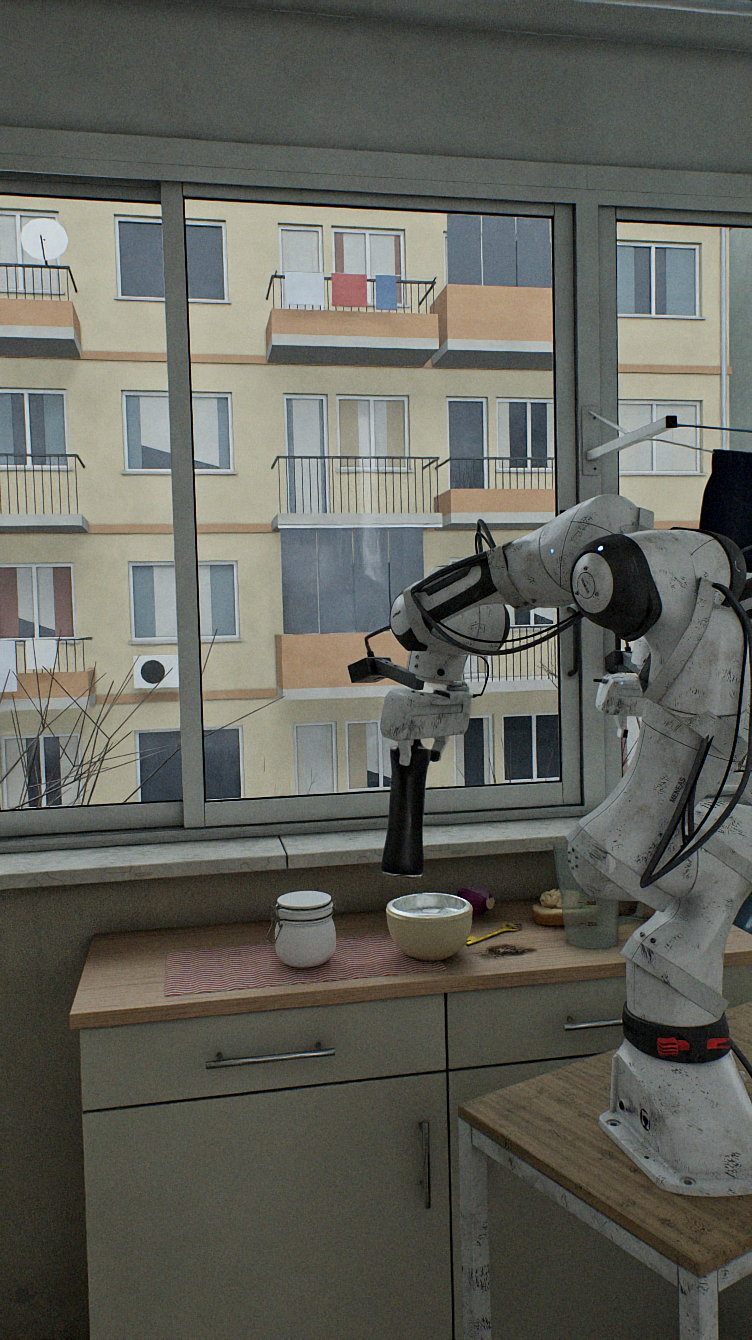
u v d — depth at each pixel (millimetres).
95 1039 1508
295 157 1961
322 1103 1578
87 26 1902
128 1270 1533
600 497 1193
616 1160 1117
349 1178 1592
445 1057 1613
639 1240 1004
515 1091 1285
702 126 2141
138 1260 1535
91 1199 1518
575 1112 1227
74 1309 1912
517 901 2024
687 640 1055
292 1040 1564
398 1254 1613
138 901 1899
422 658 1550
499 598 1306
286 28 1970
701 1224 998
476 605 1337
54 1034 1882
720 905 1142
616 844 1113
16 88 1883
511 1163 1171
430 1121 1613
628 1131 1161
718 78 2143
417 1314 1624
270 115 1972
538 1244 1658
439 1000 1607
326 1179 1585
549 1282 1664
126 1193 1527
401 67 2016
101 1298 1527
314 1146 1579
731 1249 964
